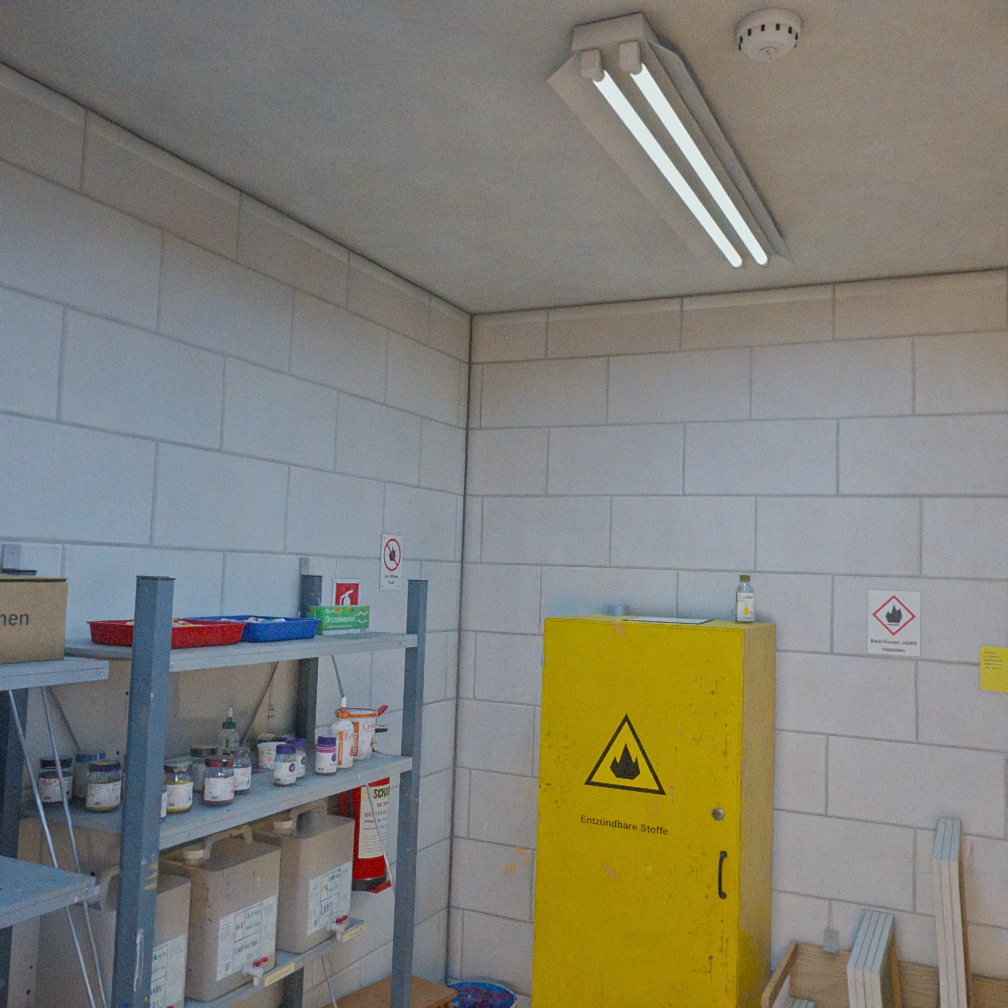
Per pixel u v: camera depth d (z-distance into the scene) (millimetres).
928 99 1989
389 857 3274
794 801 3155
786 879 3148
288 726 2792
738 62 1873
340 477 3015
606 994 2847
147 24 1815
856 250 2908
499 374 3721
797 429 3240
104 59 1948
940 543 3032
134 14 1783
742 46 1749
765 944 3061
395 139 2265
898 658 3061
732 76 1926
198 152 2377
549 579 3572
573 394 3586
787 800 3164
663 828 2814
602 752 2907
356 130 2226
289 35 1835
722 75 1924
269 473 2713
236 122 2207
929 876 2975
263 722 2694
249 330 2638
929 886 2973
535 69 1927
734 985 2699
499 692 3620
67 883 1640
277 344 2743
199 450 2472
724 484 3328
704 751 2781
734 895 2717
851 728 3100
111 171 2216
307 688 2789
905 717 3036
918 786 3006
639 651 2883
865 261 3004
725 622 3123
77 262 2133
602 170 2397
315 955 2455
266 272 2702
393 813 3295
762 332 3313
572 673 2966
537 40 1821
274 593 2734
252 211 2646
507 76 1958
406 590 3365
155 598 1671
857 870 3062
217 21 1796
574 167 2386
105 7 1763
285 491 2776
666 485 3413
